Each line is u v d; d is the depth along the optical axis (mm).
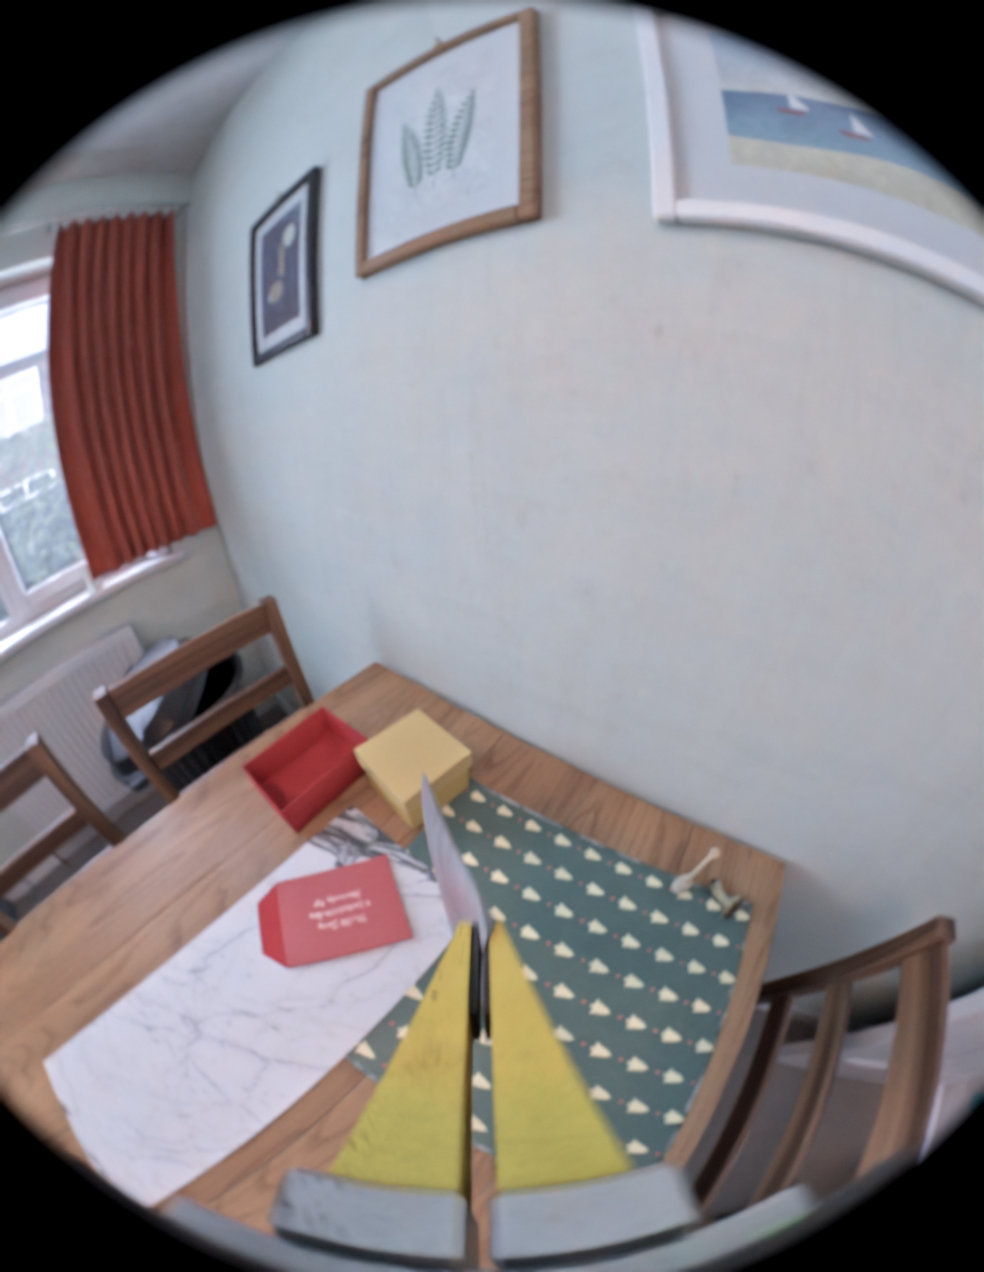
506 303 297
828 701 300
